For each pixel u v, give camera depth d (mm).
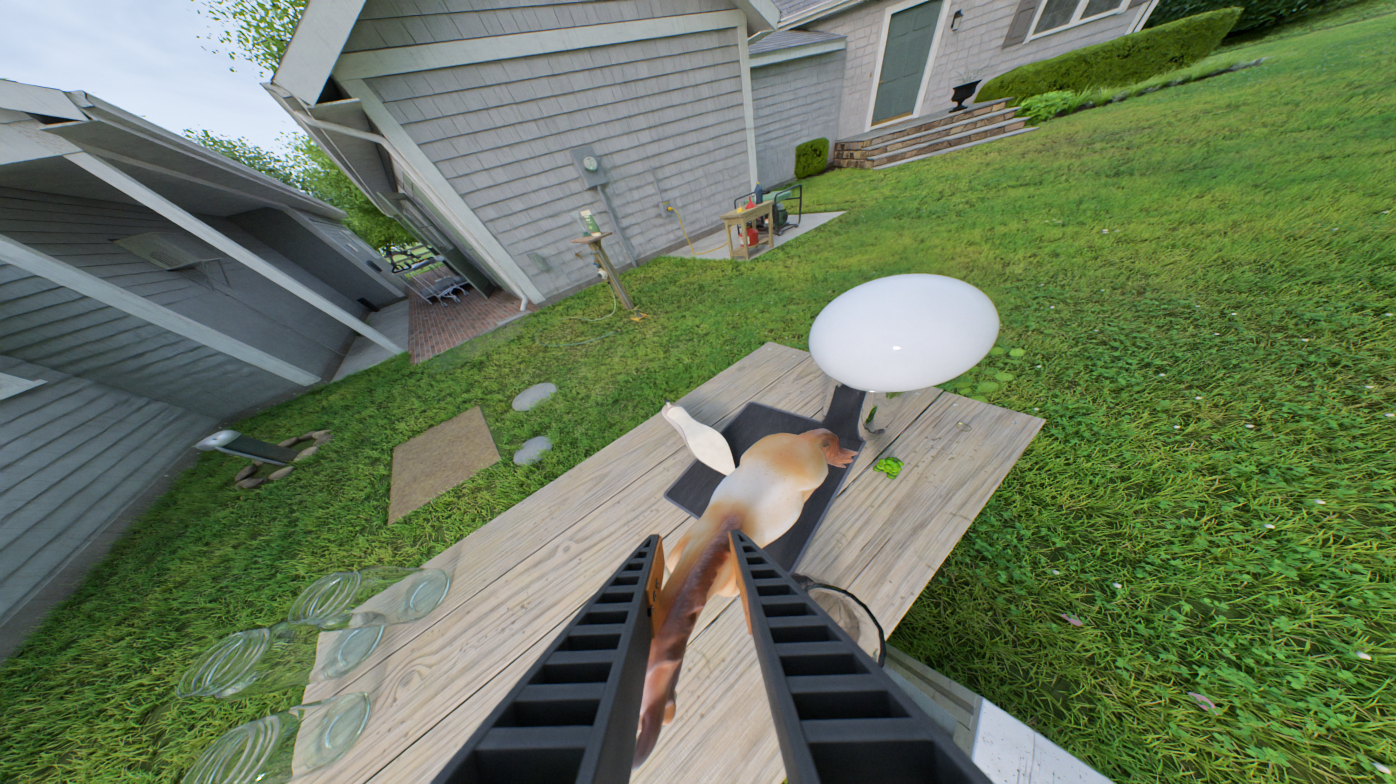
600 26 2805
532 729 53
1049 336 1462
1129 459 963
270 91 1965
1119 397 1130
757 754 291
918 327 293
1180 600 717
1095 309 1491
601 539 506
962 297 289
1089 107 5211
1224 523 802
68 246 2492
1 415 2078
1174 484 893
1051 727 608
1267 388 1015
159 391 2901
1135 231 1971
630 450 653
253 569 1537
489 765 51
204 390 3065
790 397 660
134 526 2113
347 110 2253
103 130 2115
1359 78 3206
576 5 2658
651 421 710
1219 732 577
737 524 143
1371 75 3189
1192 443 941
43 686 1296
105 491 2151
